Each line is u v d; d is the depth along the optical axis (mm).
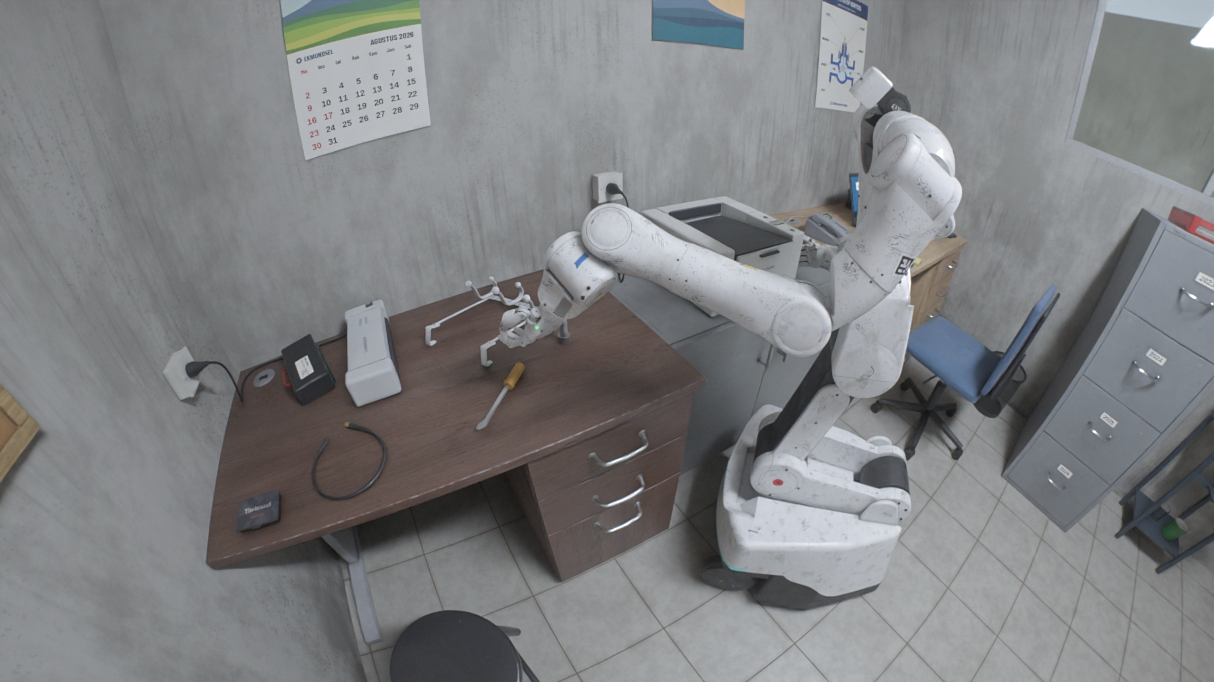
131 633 248
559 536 1024
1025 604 862
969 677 739
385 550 1269
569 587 1213
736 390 1359
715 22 1127
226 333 870
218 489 616
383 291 1104
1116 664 541
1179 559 618
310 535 589
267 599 641
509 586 1207
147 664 246
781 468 991
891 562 1164
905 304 648
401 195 995
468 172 1061
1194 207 607
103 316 389
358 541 1254
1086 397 934
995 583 972
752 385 1401
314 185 848
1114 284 910
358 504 648
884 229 444
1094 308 1129
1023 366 1578
